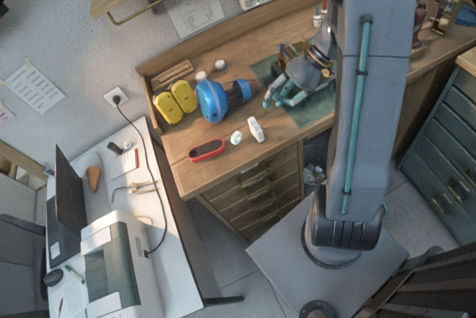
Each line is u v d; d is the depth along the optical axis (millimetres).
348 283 511
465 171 876
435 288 266
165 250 806
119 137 1141
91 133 1114
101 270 689
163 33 909
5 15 585
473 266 227
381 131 259
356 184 301
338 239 383
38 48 719
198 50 1010
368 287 494
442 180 1069
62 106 936
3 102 784
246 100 790
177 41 962
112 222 726
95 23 759
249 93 773
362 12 196
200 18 921
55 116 952
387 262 508
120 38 846
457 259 269
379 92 235
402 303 330
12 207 1838
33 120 909
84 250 717
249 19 987
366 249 385
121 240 691
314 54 510
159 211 886
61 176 829
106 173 1049
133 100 1089
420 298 288
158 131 820
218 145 737
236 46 997
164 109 776
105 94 991
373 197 307
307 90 570
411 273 408
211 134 791
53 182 1126
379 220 358
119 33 830
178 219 1035
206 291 890
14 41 659
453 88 787
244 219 1147
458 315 174
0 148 905
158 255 803
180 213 1104
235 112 812
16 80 753
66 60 805
